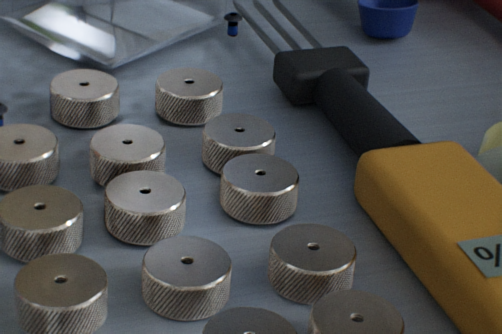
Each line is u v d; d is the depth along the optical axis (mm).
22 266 390
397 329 348
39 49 553
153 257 374
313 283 376
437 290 379
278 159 437
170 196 407
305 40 586
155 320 368
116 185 412
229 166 430
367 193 425
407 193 404
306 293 378
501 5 601
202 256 377
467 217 391
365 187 427
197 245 382
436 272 378
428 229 386
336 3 636
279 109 512
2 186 429
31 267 364
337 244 389
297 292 379
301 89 501
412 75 556
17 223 385
